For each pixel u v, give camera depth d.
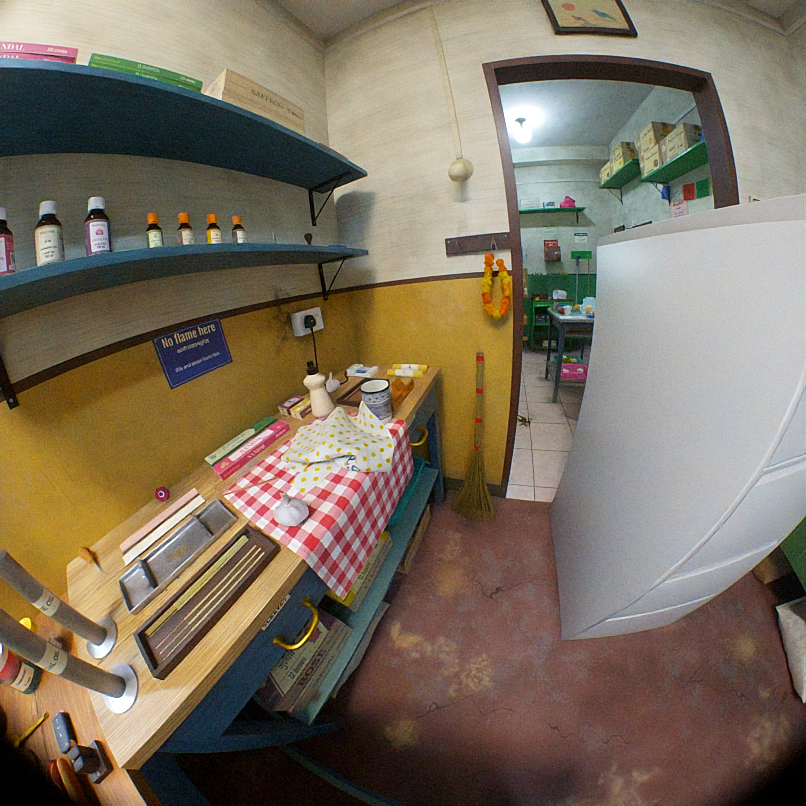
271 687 0.172
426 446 1.207
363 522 0.406
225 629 0.133
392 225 0.868
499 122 0.578
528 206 2.765
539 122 1.797
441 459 1.202
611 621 0.293
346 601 0.463
